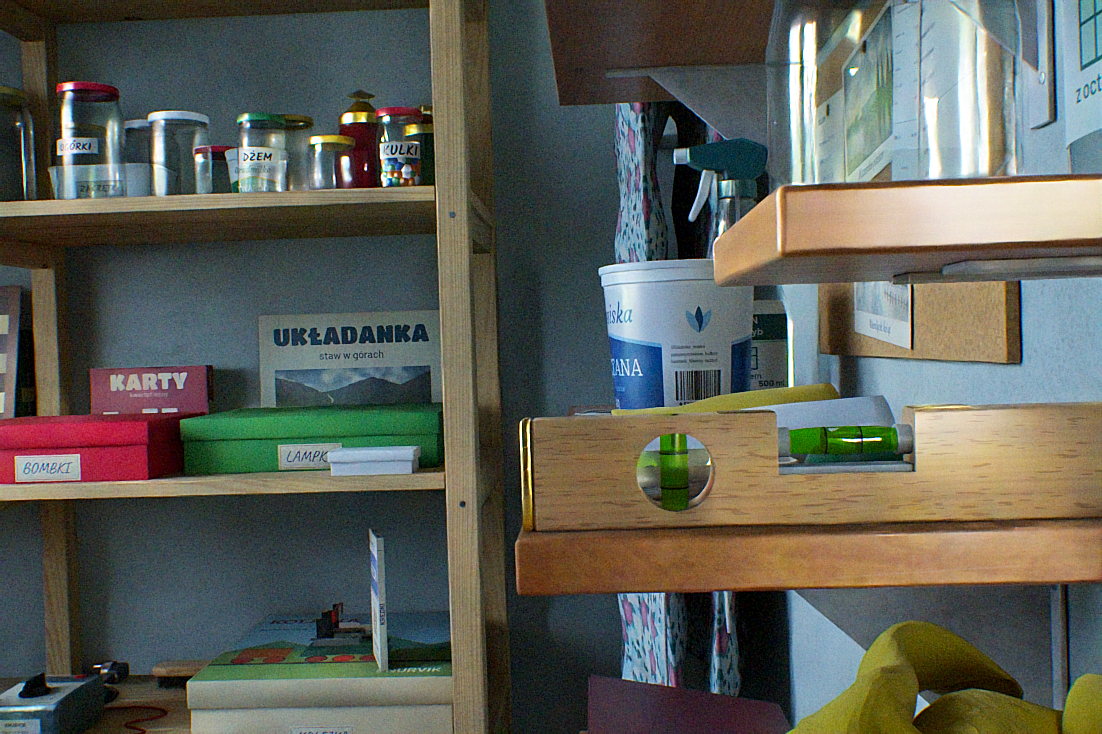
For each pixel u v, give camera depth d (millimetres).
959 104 593
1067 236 235
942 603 510
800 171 1022
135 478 1490
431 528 1893
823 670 1060
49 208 1465
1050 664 508
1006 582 372
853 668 932
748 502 389
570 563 378
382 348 1821
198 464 1547
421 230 1803
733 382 861
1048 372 512
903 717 287
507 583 1858
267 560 1907
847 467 389
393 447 1504
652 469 461
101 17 1851
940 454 385
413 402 1820
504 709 1795
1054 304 503
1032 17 503
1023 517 385
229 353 1902
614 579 377
